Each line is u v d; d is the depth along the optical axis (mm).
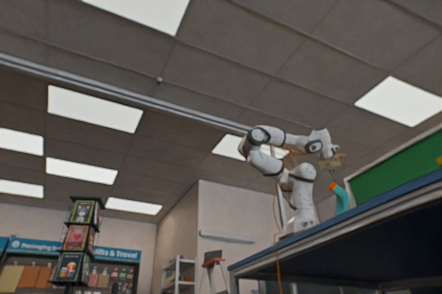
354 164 5223
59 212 6800
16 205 6506
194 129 4342
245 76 3496
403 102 3891
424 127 4350
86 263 2043
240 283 4914
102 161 5066
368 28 2981
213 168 5306
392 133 4466
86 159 5007
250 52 3213
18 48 3147
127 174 5456
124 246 7019
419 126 4329
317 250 1470
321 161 1827
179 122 4203
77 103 3855
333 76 3511
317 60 3312
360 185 2640
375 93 3748
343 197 1798
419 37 3085
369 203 1031
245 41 3096
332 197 6243
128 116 4079
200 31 2994
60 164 5127
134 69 3396
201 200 5419
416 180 900
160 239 7085
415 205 898
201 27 2957
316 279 2029
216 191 5665
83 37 3040
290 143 1855
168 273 5963
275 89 3679
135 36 3036
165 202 6534
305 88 3666
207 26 2948
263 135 1602
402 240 1338
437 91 3739
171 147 4731
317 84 3616
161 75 3469
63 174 5425
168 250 6323
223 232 5271
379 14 2858
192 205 5630
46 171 5319
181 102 3858
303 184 1550
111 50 3177
